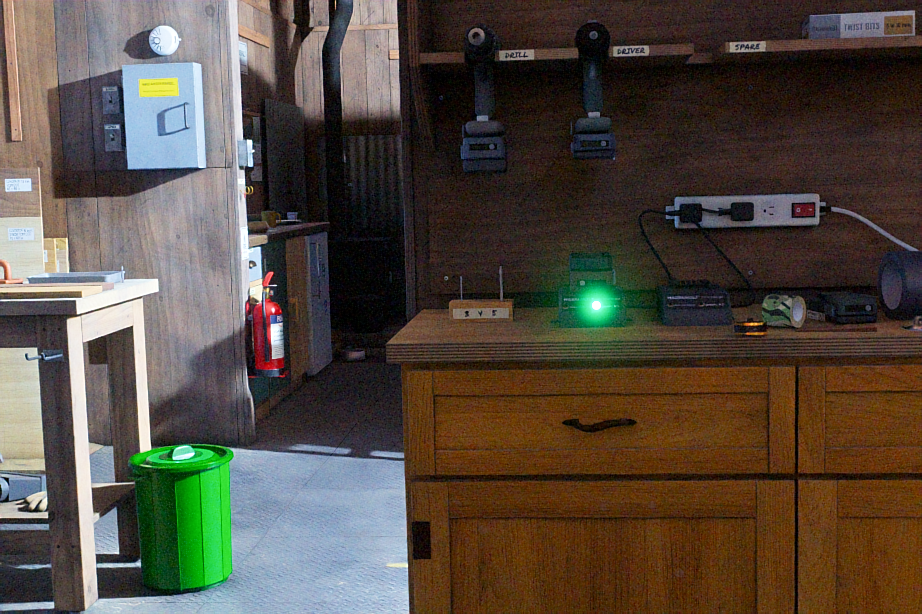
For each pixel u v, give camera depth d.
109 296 3.293
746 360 1.810
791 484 1.804
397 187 9.415
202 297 5.213
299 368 6.584
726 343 1.790
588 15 2.197
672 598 1.846
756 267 2.221
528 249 2.254
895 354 1.770
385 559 3.635
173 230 5.191
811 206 2.163
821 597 1.819
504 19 2.211
